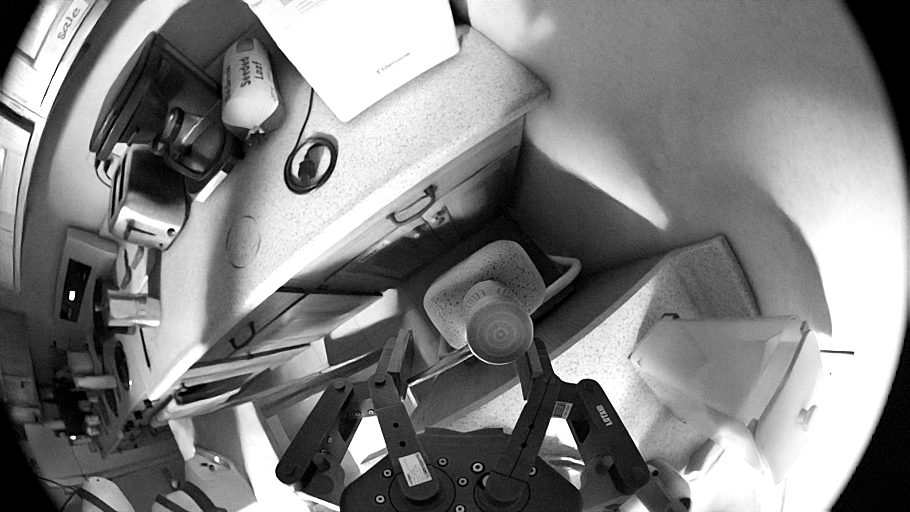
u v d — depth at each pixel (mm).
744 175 187
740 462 236
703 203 272
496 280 189
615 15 217
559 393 113
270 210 482
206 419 406
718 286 284
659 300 350
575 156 518
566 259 662
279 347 938
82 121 271
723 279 269
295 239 460
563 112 456
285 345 964
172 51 326
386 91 456
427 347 1280
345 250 600
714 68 154
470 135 445
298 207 471
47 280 331
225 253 486
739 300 247
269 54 536
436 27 387
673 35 172
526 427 89
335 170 472
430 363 1264
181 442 407
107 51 222
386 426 92
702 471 229
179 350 471
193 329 471
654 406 318
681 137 253
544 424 89
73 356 466
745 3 74
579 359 357
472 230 1155
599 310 425
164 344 485
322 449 87
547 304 706
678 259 348
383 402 109
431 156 446
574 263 596
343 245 574
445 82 472
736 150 183
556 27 314
